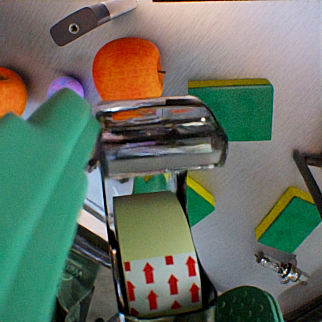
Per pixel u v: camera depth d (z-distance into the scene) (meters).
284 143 0.329
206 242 0.415
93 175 0.372
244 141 0.332
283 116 0.313
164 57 0.293
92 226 0.406
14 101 0.279
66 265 1.251
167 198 0.097
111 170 0.059
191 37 0.281
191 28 0.276
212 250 0.422
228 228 0.399
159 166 0.061
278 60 0.283
